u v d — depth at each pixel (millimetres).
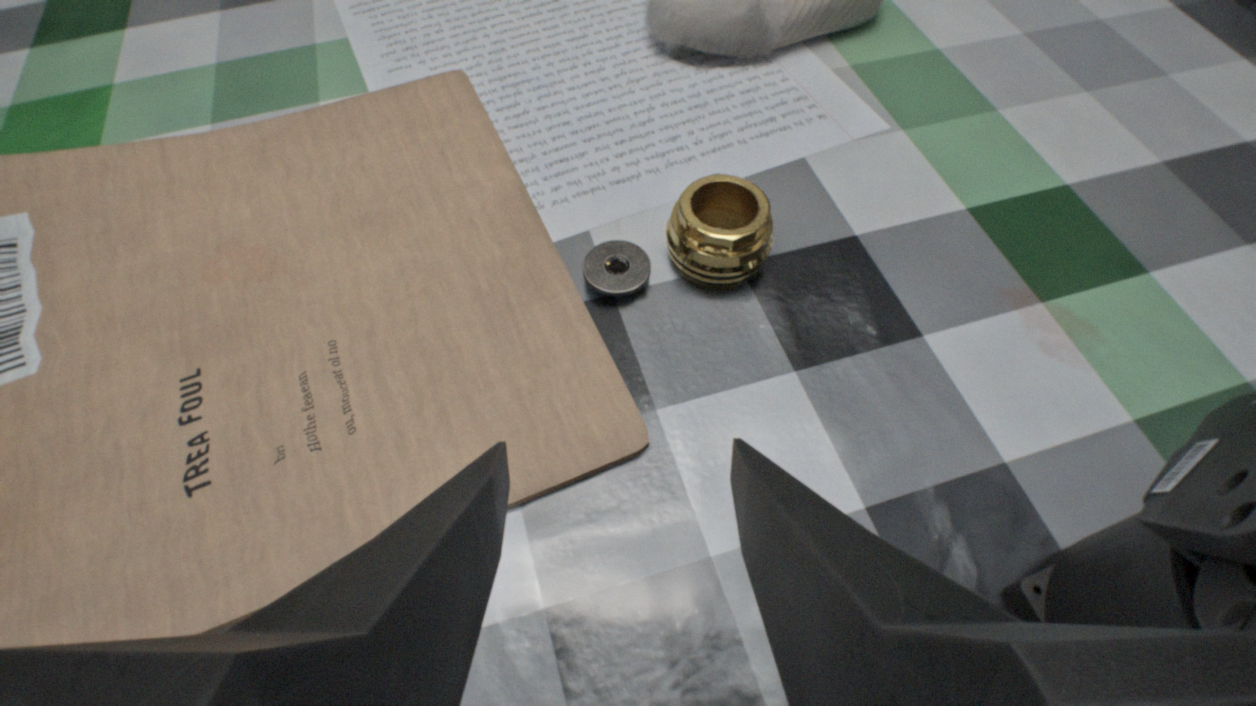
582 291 239
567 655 174
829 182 268
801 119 289
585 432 204
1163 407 211
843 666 78
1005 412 210
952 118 289
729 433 208
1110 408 211
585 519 194
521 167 274
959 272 242
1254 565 93
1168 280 239
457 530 95
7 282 233
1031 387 215
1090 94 298
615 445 202
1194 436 134
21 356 222
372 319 228
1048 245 248
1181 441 204
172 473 198
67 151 256
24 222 242
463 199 259
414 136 279
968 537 189
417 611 82
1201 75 306
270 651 53
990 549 187
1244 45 319
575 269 245
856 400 214
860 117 289
